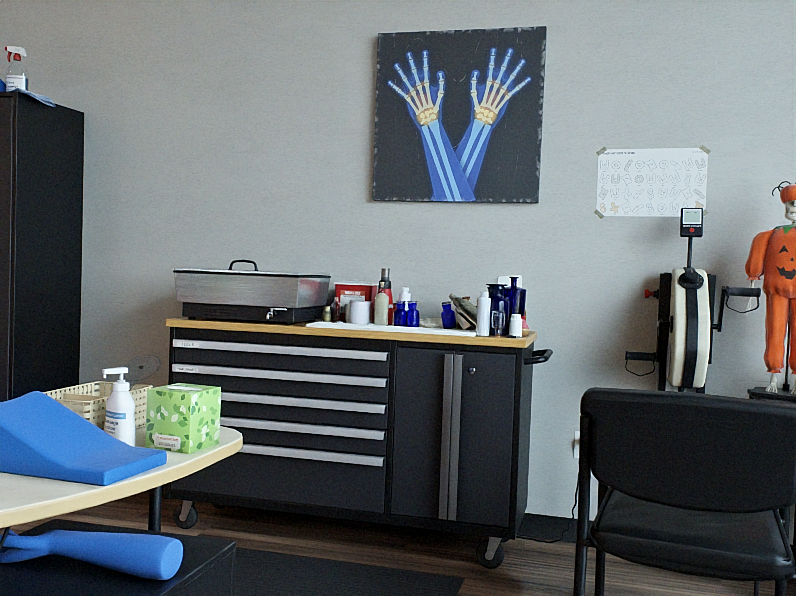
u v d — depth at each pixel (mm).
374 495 3129
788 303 2987
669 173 3300
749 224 3230
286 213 3735
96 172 3984
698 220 3149
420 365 3067
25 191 3608
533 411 3470
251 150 3771
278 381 3219
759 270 3019
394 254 3608
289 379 3178
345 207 3661
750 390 3134
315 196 3696
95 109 3975
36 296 3705
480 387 3010
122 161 3946
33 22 4049
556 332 3435
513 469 2988
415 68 3522
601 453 2148
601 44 3355
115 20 3932
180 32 3846
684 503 2090
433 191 3517
